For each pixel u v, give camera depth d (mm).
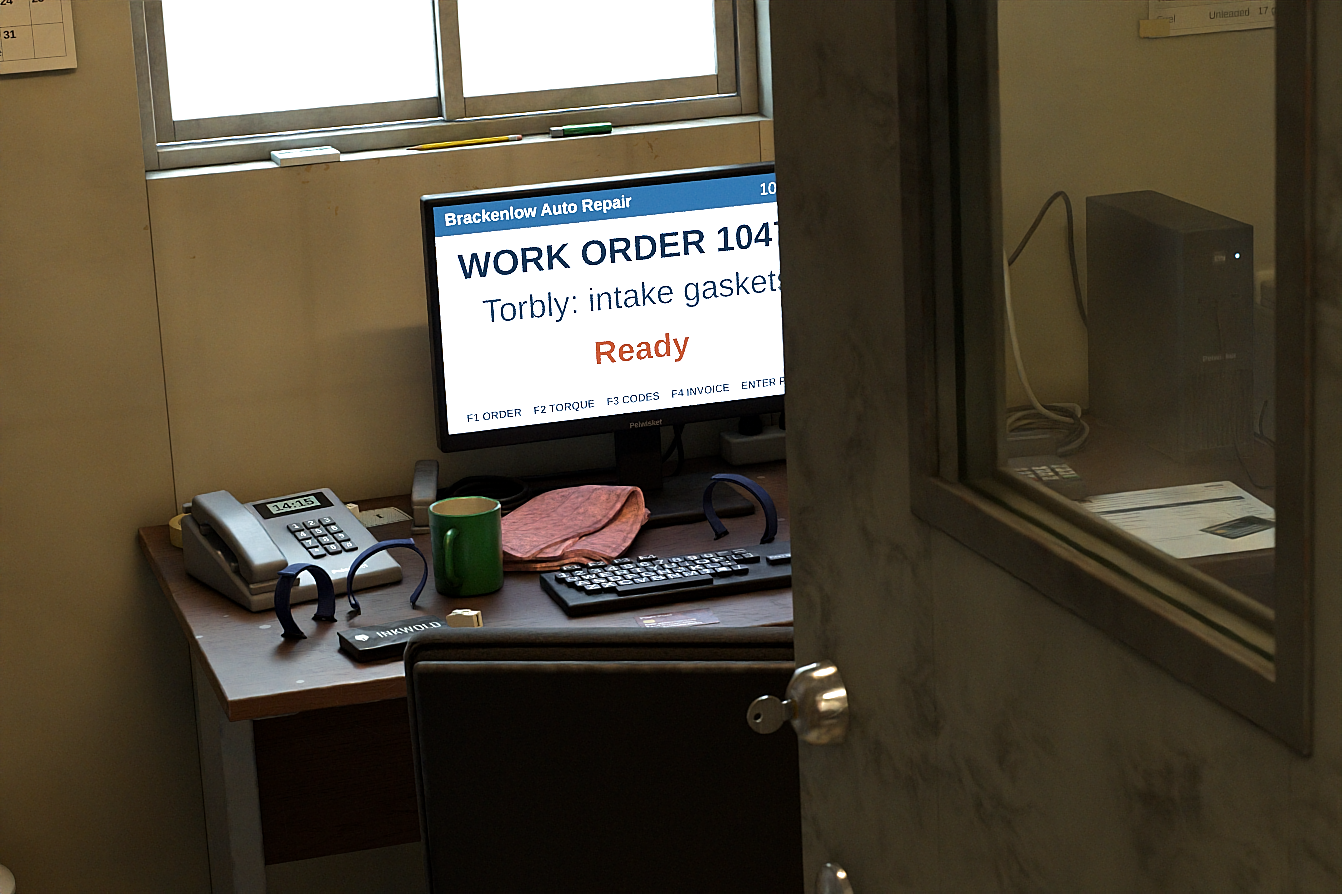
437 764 2848
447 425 3715
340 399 3889
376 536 3757
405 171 3846
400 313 3886
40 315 3756
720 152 3960
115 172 3742
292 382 3866
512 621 3406
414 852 4058
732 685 2781
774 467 3974
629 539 3631
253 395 3855
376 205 3845
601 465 4010
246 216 3801
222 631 3423
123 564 3856
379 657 3299
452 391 3707
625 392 3771
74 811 3911
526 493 3835
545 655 2824
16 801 3886
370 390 3897
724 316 3785
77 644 3863
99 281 3767
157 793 3937
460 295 3682
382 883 4055
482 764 2842
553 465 3991
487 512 3481
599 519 3671
